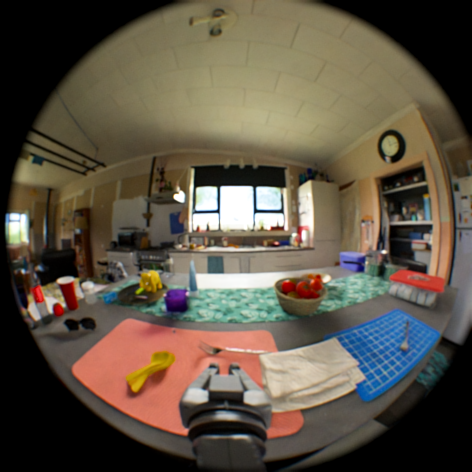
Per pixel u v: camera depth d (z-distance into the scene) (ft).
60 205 6.405
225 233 8.120
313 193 6.731
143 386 0.366
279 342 0.992
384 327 0.771
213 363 0.527
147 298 1.583
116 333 0.746
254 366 0.729
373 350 0.582
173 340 0.924
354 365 0.521
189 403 0.180
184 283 2.384
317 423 0.195
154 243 7.868
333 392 0.380
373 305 1.223
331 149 6.081
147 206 7.714
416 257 2.668
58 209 6.350
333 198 6.845
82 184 6.910
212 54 1.771
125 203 7.582
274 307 1.624
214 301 1.786
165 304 1.549
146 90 2.614
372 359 0.501
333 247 6.895
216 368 0.504
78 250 6.363
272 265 6.480
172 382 0.490
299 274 2.907
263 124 5.283
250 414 0.165
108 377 0.272
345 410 0.211
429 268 2.020
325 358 0.686
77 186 6.806
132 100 2.808
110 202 7.425
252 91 3.408
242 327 1.239
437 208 1.563
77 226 4.937
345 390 0.357
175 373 0.576
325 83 2.390
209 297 1.900
